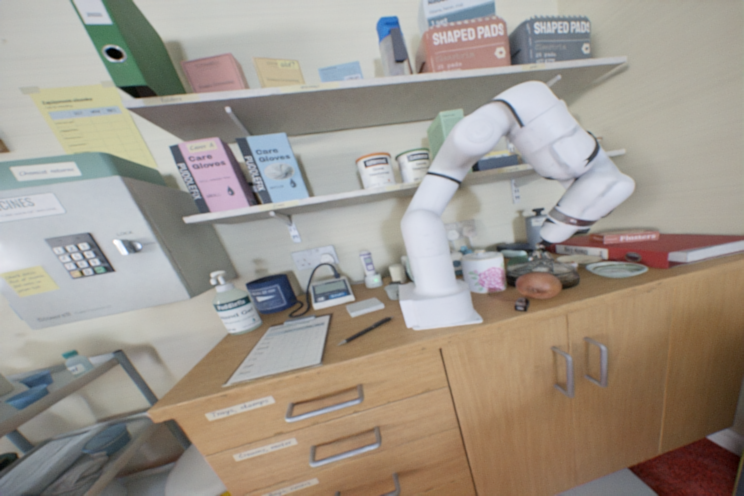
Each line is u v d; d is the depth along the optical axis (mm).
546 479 566
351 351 392
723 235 560
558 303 433
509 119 339
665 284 457
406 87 546
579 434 547
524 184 827
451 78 541
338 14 657
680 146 606
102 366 639
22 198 429
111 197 454
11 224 436
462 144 352
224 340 532
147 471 823
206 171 535
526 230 849
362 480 456
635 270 501
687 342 540
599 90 727
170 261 504
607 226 831
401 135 765
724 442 708
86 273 468
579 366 491
